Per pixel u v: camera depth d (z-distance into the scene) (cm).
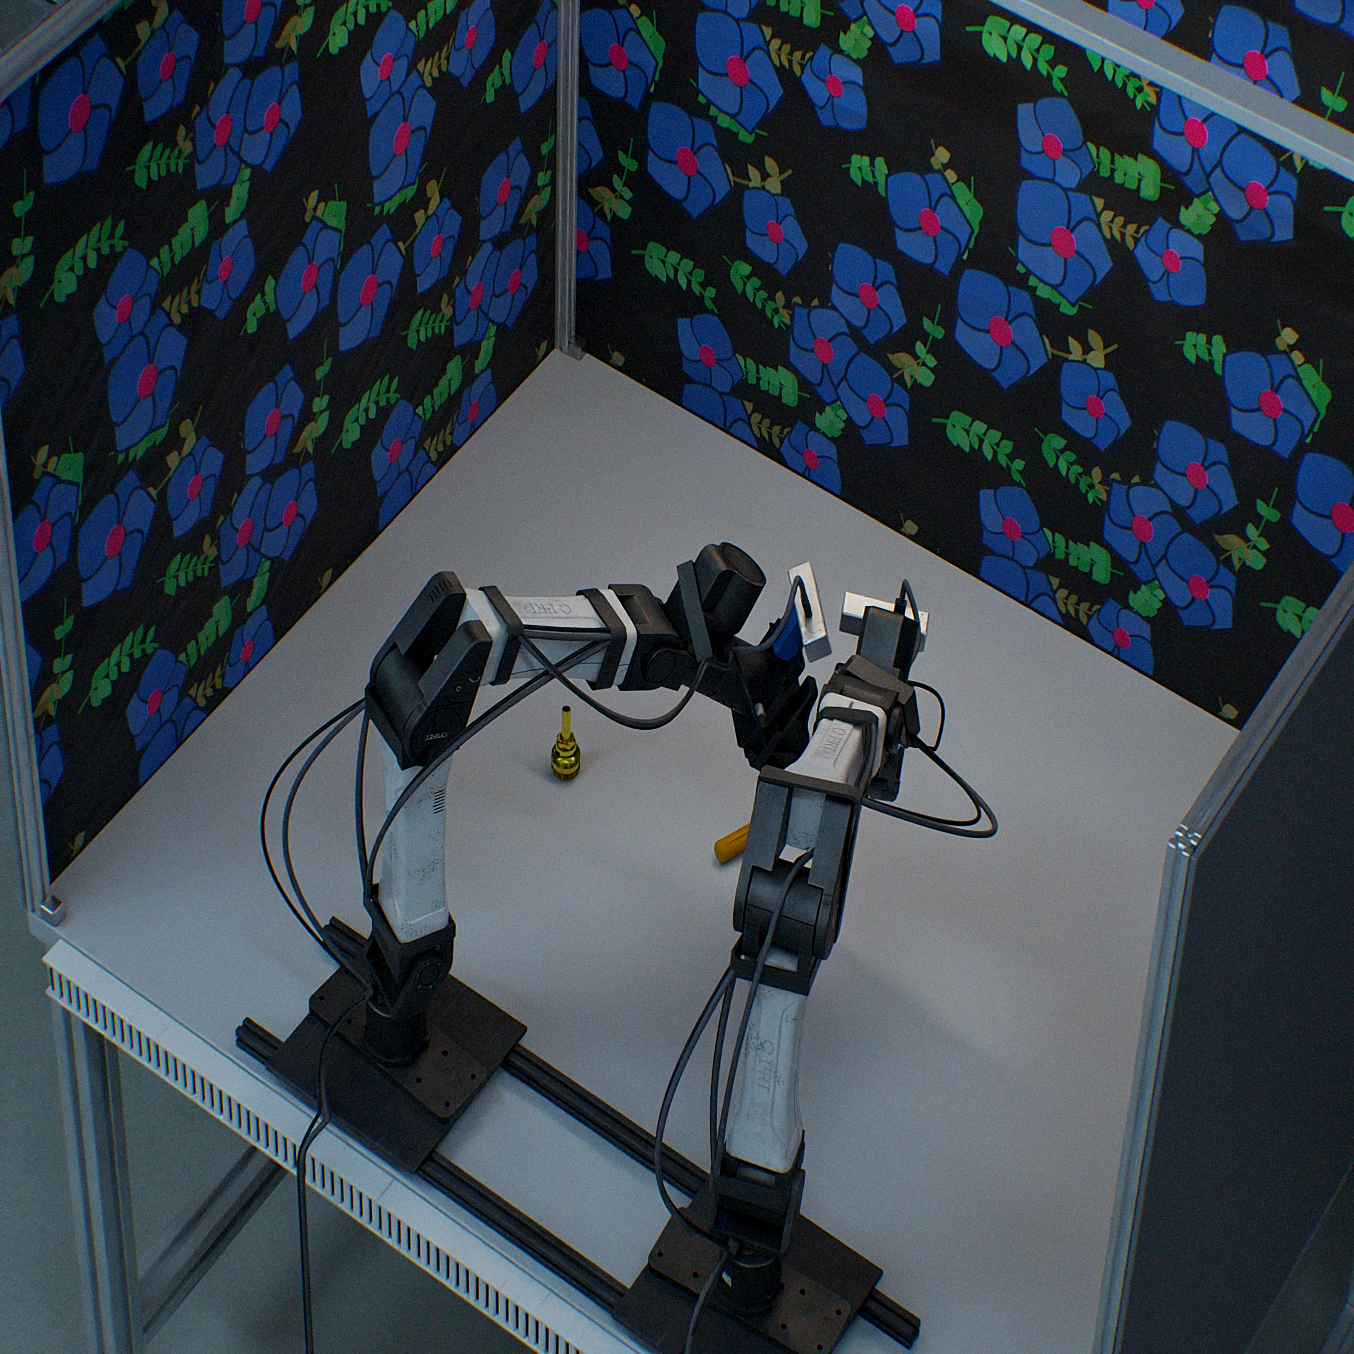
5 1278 432.6
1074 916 366.4
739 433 412.3
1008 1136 347.2
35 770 350.7
